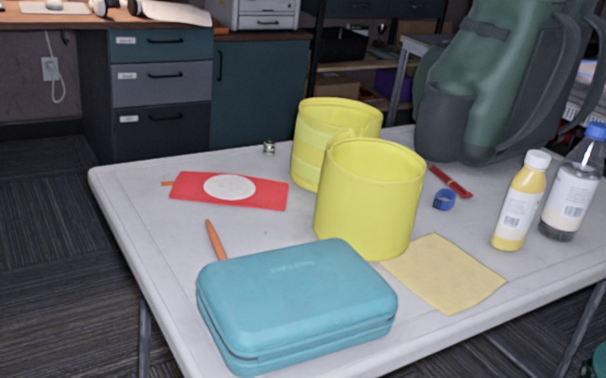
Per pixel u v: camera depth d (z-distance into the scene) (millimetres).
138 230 811
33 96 2575
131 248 776
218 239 789
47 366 1469
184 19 2075
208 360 606
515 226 856
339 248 711
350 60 3008
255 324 569
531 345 1772
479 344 1747
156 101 2181
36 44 2475
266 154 1095
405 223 797
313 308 602
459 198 1029
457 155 1128
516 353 1731
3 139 2585
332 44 2873
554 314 1930
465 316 726
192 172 981
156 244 786
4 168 2374
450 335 707
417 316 716
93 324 1624
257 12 2500
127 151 2218
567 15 1007
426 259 832
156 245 785
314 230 855
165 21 2017
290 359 593
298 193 971
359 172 896
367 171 895
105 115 2233
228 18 2488
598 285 1184
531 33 996
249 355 557
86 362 1496
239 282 624
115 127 2143
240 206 907
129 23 1952
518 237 868
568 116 1766
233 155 1079
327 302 613
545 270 849
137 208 864
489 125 1076
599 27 1038
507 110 1065
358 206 766
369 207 763
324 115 1044
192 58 2174
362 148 875
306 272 655
